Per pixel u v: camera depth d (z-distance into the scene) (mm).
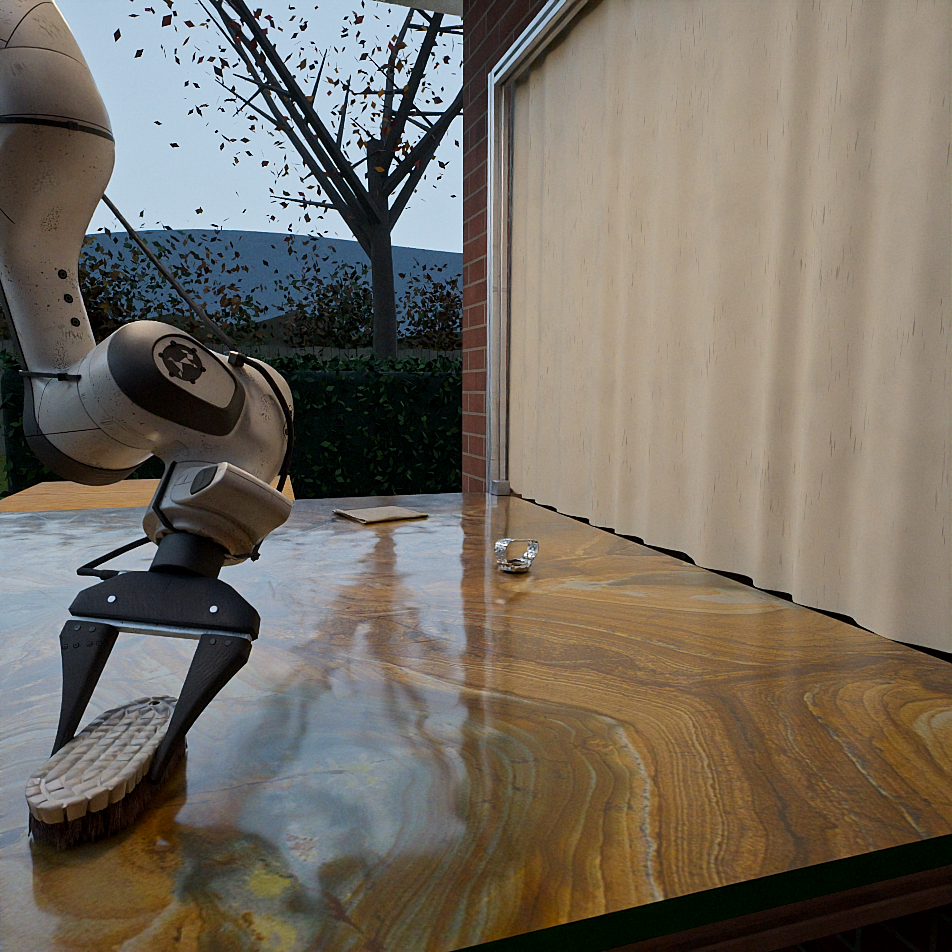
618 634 819
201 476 565
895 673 712
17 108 560
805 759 546
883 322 817
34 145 571
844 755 553
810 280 928
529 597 963
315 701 643
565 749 559
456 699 647
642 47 1270
